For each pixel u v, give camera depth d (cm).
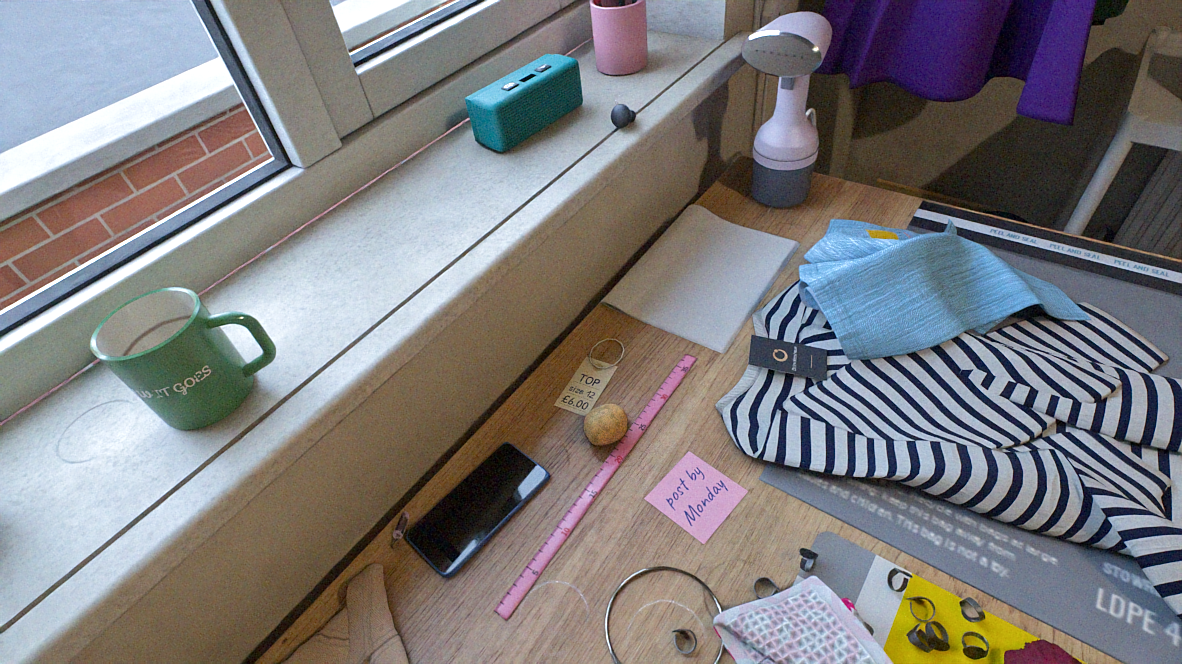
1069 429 63.8
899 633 52.7
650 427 70.6
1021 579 54.7
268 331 60.8
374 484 68.3
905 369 70.3
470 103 78.0
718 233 93.3
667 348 78.7
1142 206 148.8
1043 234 85.5
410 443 70.7
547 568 60.4
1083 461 60.5
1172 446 59.8
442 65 82.7
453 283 62.7
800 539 59.5
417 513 66.3
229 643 59.6
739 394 71.8
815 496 62.4
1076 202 153.6
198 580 54.1
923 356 70.3
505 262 65.6
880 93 174.9
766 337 74.5
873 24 101.2
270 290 65.4
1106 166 112.0
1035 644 50.0
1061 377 64.3
